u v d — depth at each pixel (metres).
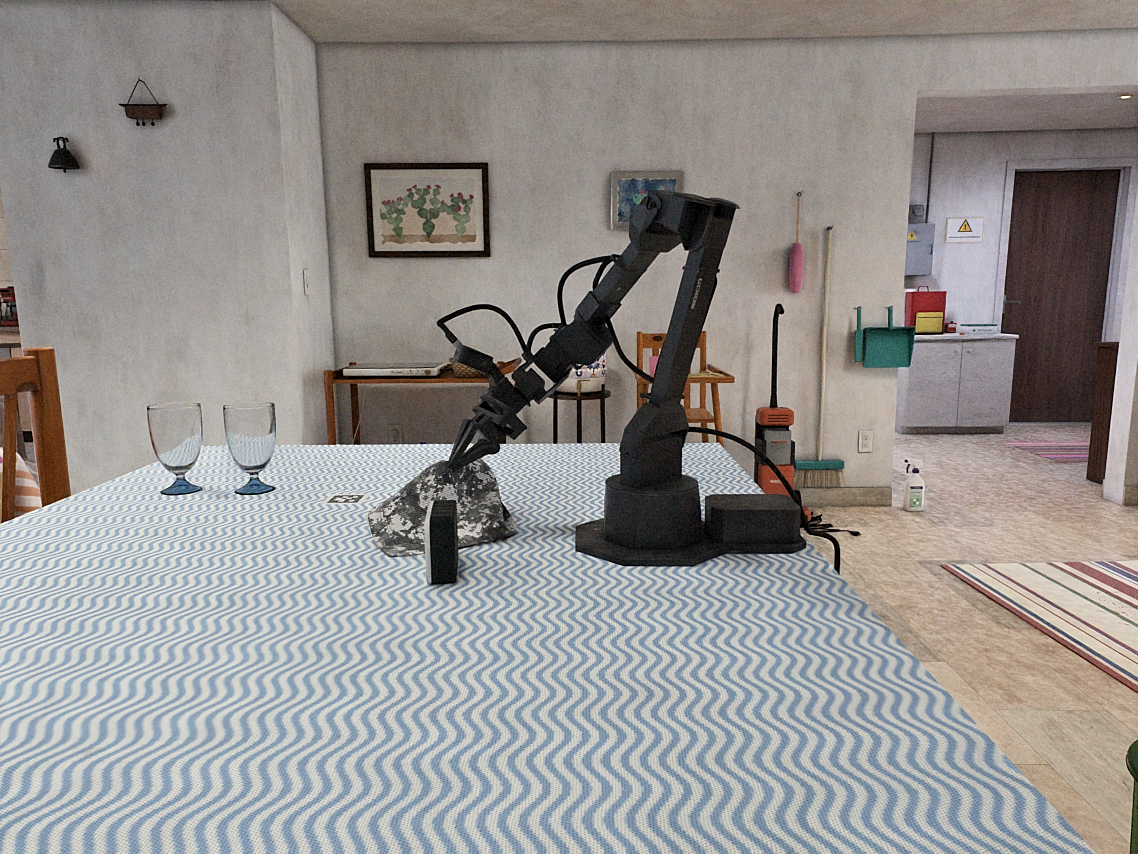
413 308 4.233
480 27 3.786
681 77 4.040
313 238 3.956
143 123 3.500
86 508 1.290
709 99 4.056
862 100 4.054
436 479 1.129
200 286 3.649
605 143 4.093
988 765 0.580
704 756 0.590
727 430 4.330
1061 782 1.949
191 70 3.500
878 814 0.526
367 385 4.301
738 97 4.054
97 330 3.684
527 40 3.982
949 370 6.366
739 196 4.132
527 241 4.174
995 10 3.672
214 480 1.472
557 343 1.141
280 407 3.737
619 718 0.642
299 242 3.756
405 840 0.504
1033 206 6.705
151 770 0.583
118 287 3.652
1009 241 6.752
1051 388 6.949
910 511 4.270
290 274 3.637
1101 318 6.851
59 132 3.546
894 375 4.277
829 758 0.588
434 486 1.125
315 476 1.496
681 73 4.037
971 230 6.628
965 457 5.614
